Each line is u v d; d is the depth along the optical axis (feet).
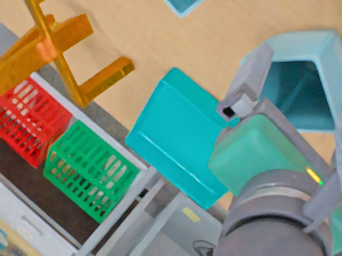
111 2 2.239
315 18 1.693
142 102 2.606
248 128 1.063
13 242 6.403
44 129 7.315
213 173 1.113
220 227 8.089
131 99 2.644
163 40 2.215
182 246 9.234
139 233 9.255
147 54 2.338
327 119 1.638
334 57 1.538
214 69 2.154
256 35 1.900
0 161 8.946
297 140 1.137
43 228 6.543
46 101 7.758
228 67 2.099
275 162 1.048
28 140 8.713
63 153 7.229
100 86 2.321
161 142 2.727
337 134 0.393
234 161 1.078
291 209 0.925
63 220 8.862
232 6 1.873
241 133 1.076
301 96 1.800
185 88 2.229
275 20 1.801
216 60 2.112
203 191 2.746
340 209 1.098
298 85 1.832
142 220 9.387
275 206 0.933
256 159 1.058
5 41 8.128
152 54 2.318
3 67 2.106
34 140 8.225
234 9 1.877
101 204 8.101
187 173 2.762
